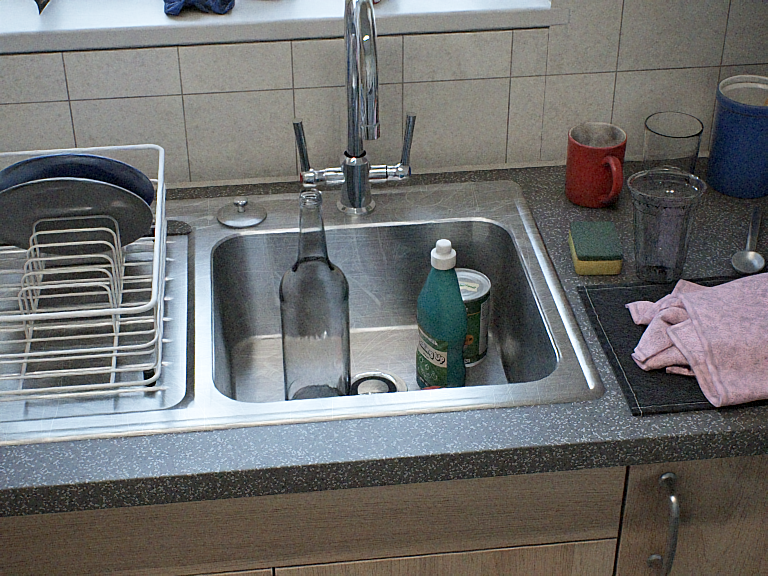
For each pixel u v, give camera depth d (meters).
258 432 1.391
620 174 1.716
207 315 1.569
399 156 1.855
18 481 1.327
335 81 1.780
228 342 1.760
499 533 1.488
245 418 1.404
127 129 1.783
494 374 1.737
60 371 1.485
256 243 1.739
